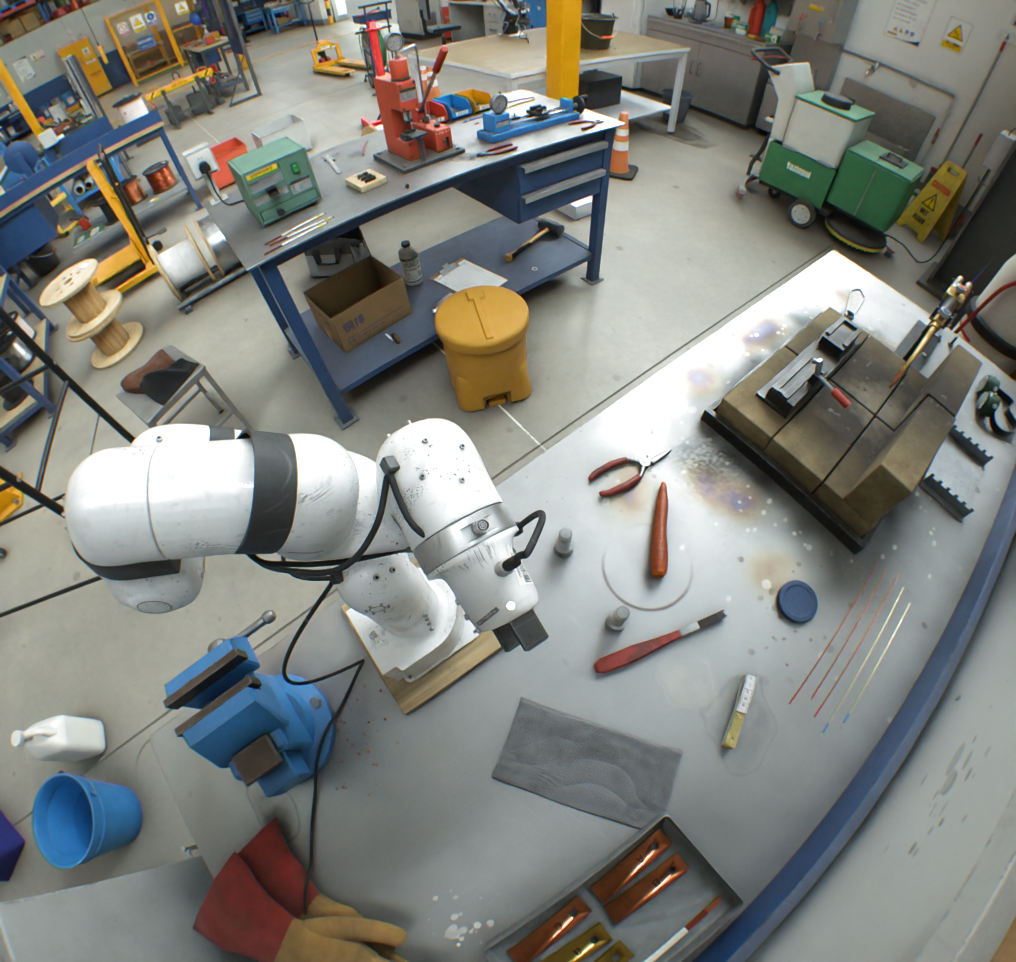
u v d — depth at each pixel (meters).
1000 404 0.894
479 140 1.565
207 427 0.376
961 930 0.145
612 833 0.525
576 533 0.749
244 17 9.235
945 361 0.742
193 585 0.314
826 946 0.340
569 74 2.285
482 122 1.677
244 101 4.994
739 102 3.564
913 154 2.937
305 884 0.467
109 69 8.132
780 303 1.047
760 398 0.799
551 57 2.219
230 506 0.256
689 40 3.459
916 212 2.767
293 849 0.505
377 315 1.886
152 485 0.236
